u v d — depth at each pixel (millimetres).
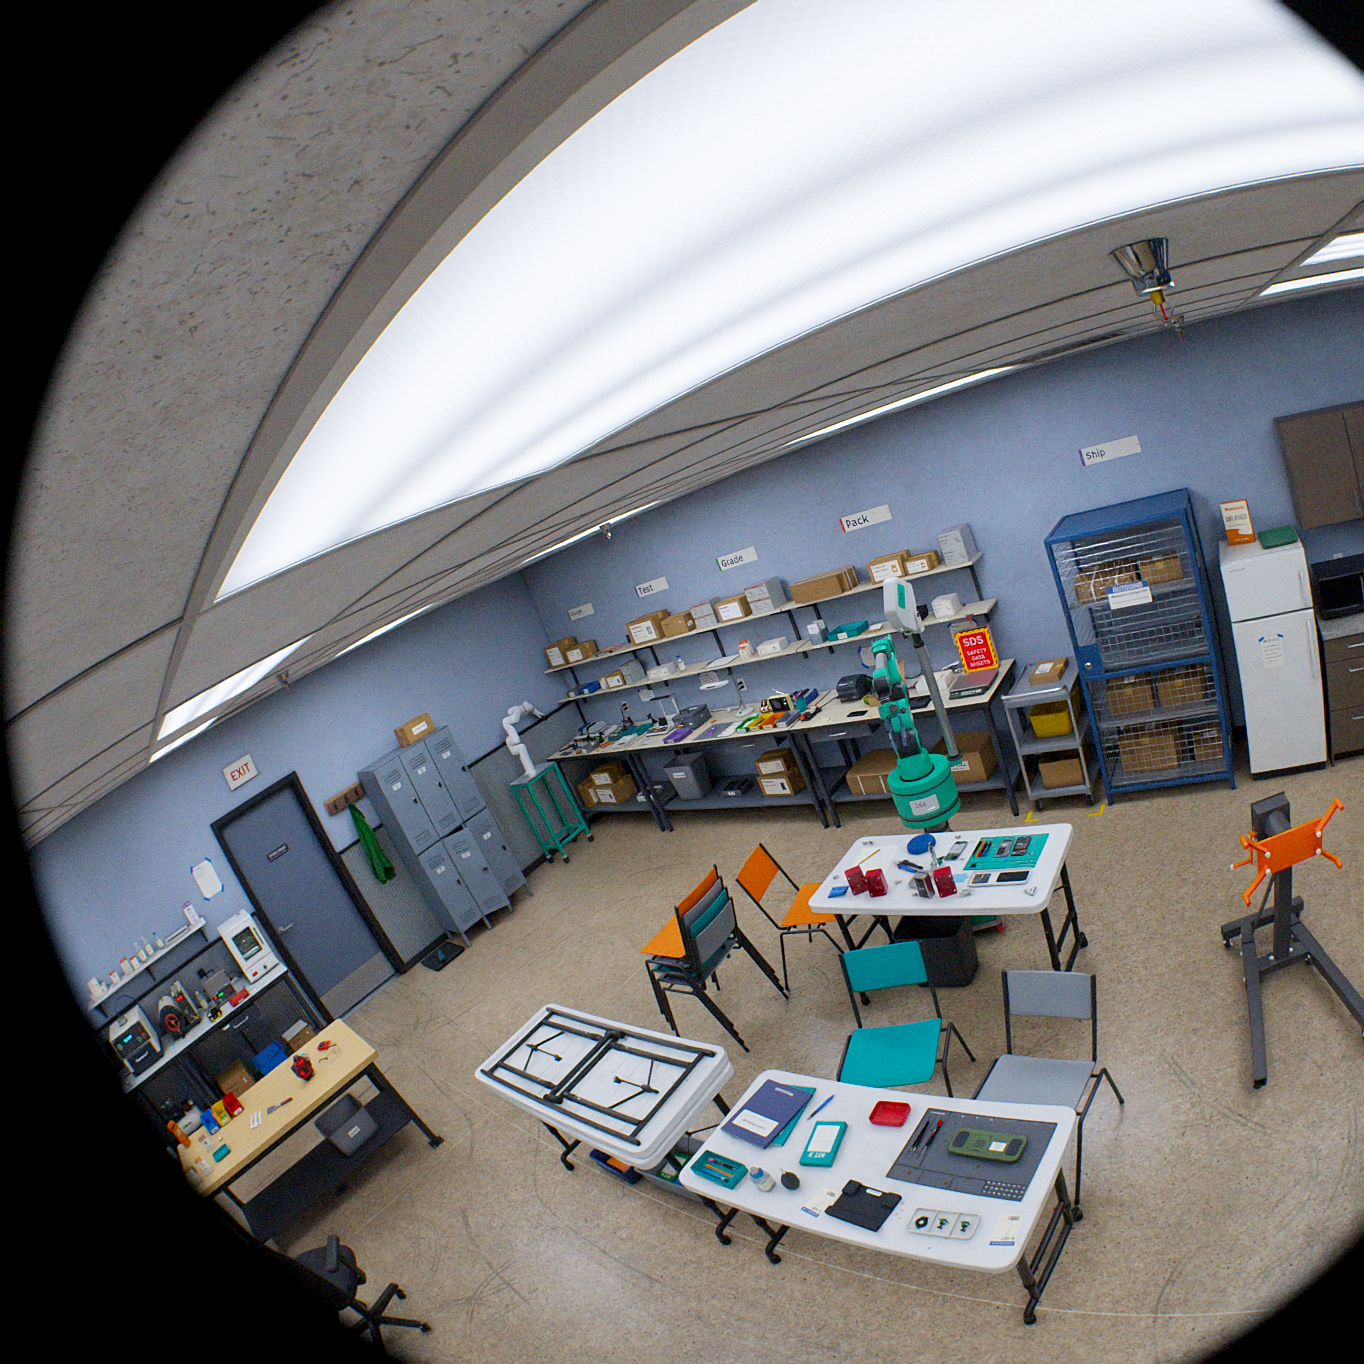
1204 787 4255
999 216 486
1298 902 2749
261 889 4797
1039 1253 1631
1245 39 183
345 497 550
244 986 4058
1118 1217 1863
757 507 5871
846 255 492
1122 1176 2041
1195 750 4124
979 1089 2362
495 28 118
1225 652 4419
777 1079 2411
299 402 290
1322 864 3042
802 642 6033
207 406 231
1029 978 2431
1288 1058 2127
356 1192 2856
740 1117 2235
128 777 3523
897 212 416
